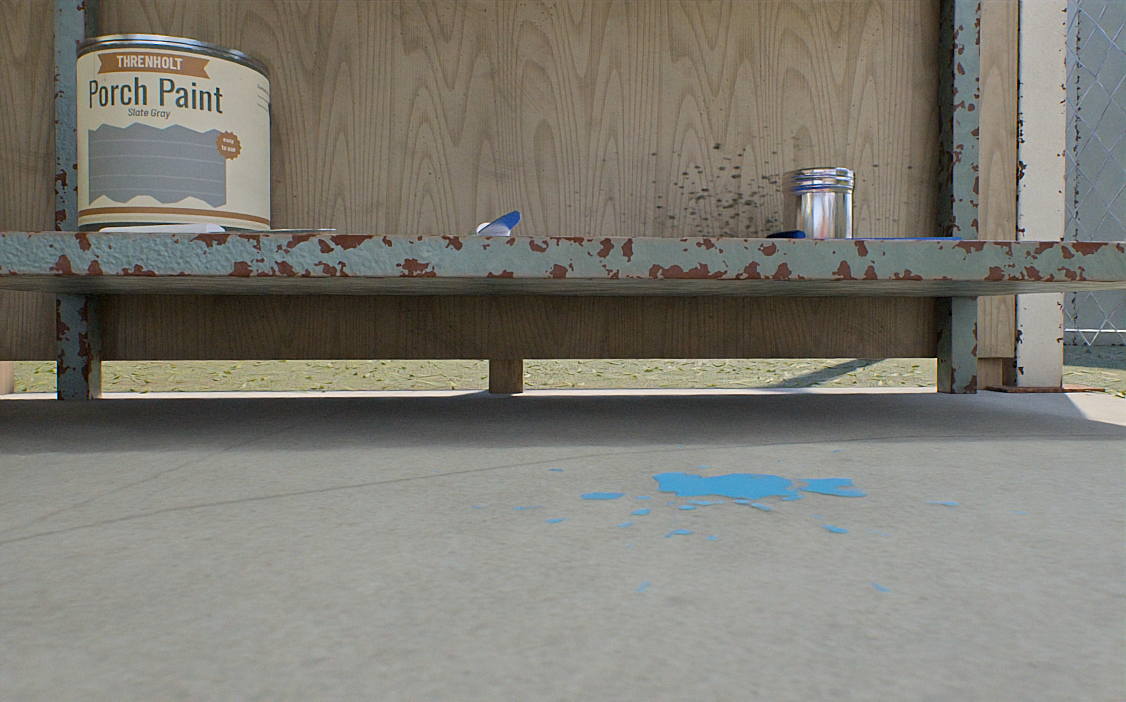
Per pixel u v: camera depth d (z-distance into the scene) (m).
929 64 0.984
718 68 0.962
